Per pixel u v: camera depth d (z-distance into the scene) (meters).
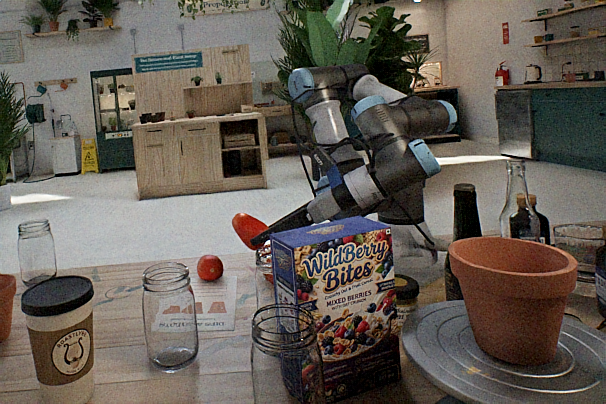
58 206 5.174
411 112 0.758
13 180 7.160
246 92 5.548
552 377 0.382
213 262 0.898
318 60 4.359
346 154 0.864
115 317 0.794
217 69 5.536
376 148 0.704
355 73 0.944
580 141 4.520
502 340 0.404
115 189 5.882
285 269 0.533
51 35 7.692
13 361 0.683
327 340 0.524
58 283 0.607
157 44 7.690
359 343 0.539
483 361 0.412
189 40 7.684
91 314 0.582
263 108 7.107
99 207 4.932
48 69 7.721
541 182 4.247
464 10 7.093
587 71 4.980
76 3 7.664
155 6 7.659
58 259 3.351
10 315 0.758
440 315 0.497
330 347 0.526
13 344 0.734
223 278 0.916
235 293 0.842
